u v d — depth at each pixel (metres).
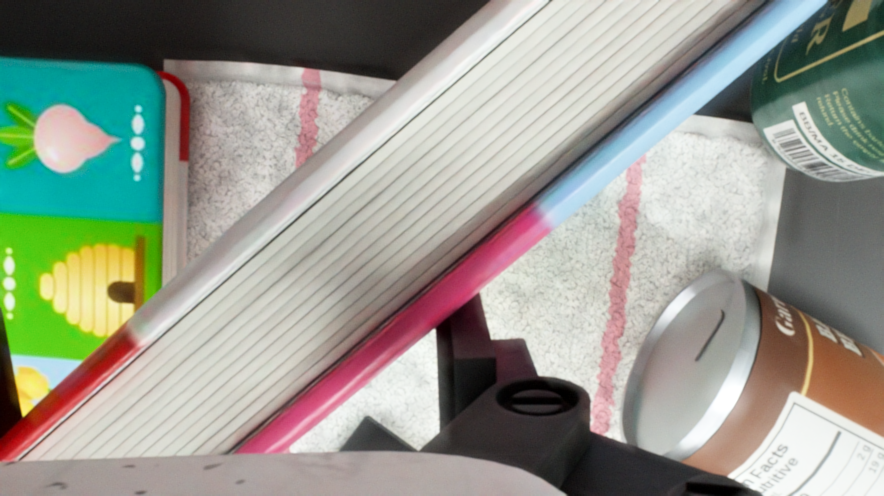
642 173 0.296
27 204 0.273
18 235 0.275
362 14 0.295
